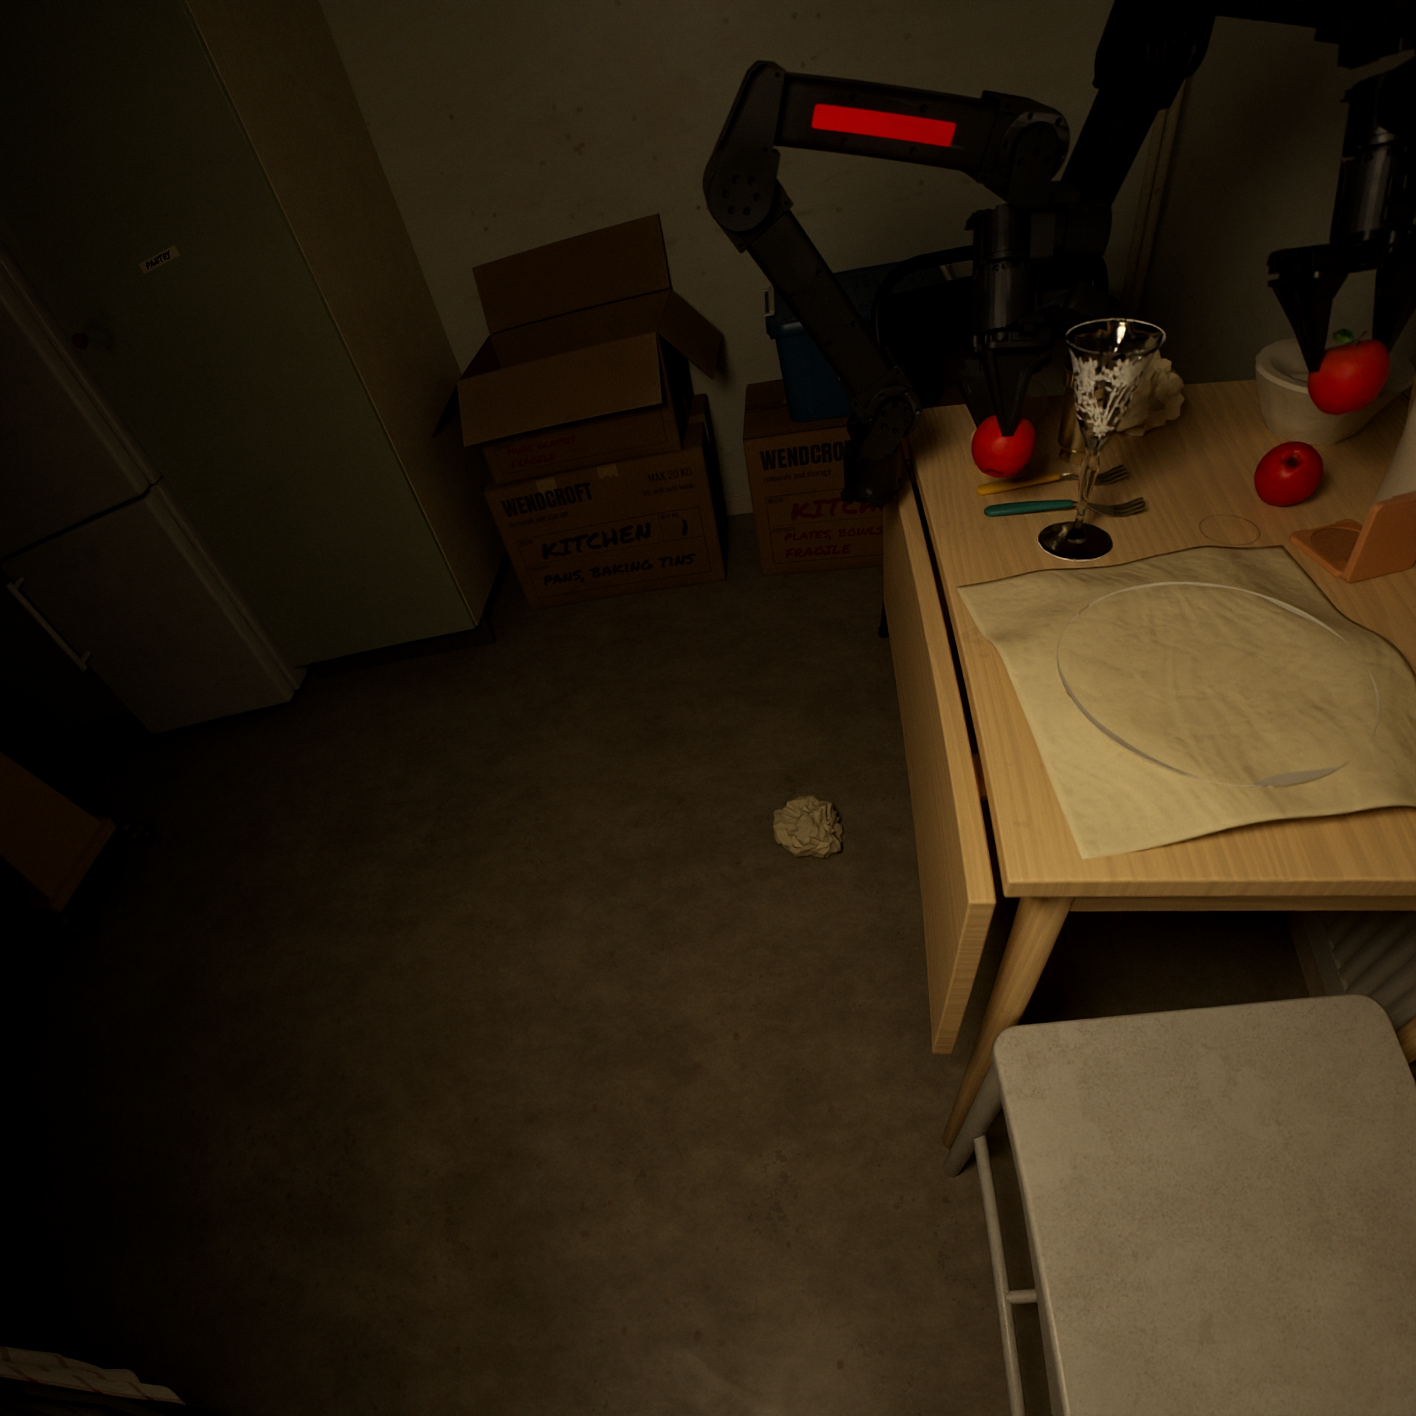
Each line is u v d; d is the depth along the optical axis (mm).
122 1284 1470
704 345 1538
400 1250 1342
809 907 1431
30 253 1190
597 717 1833
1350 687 506
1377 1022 652
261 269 1222
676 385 1597
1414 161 397
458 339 1764
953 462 805
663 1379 1126
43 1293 1517
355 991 1643
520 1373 1188
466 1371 1211
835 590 1835
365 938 1706
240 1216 1466
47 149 1037
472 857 1727
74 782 2496
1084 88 1122
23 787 1806
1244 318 1062
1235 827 507
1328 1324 559
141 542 1720
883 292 1069
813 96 483
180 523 1732
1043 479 733
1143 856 519
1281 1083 659
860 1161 1195
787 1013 1347
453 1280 1291
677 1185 1263
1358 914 889
